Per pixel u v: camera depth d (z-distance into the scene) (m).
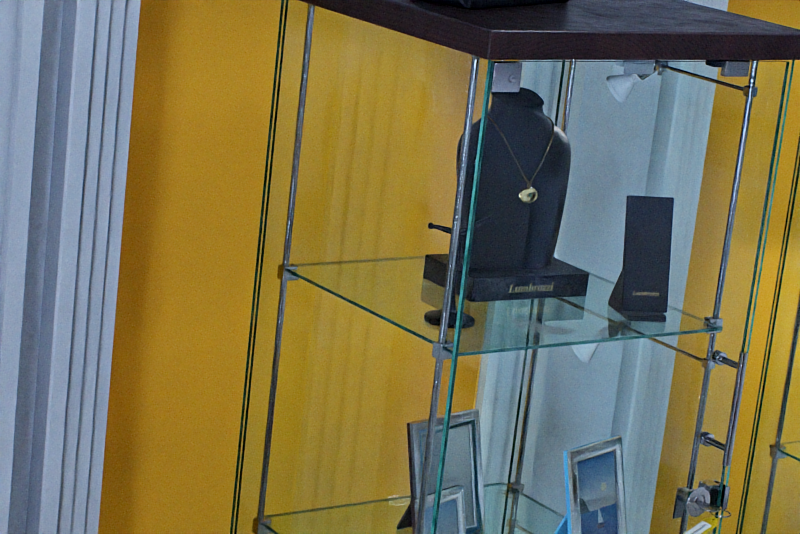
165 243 2.598
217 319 2.671
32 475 2.480
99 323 2.459
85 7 2.326
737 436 3.271
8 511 2.436
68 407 2.459
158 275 2.604
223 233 2.641
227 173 2.621
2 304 2.364
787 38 2.322
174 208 2.591
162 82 2.535
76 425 2.471
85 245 2.414
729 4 3.020
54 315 2.410
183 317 2.641
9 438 2.411
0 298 2.364
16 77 2.301
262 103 2.622
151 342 2.624
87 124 2.374
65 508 2.493
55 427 2.448
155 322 2.620
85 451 2.495
